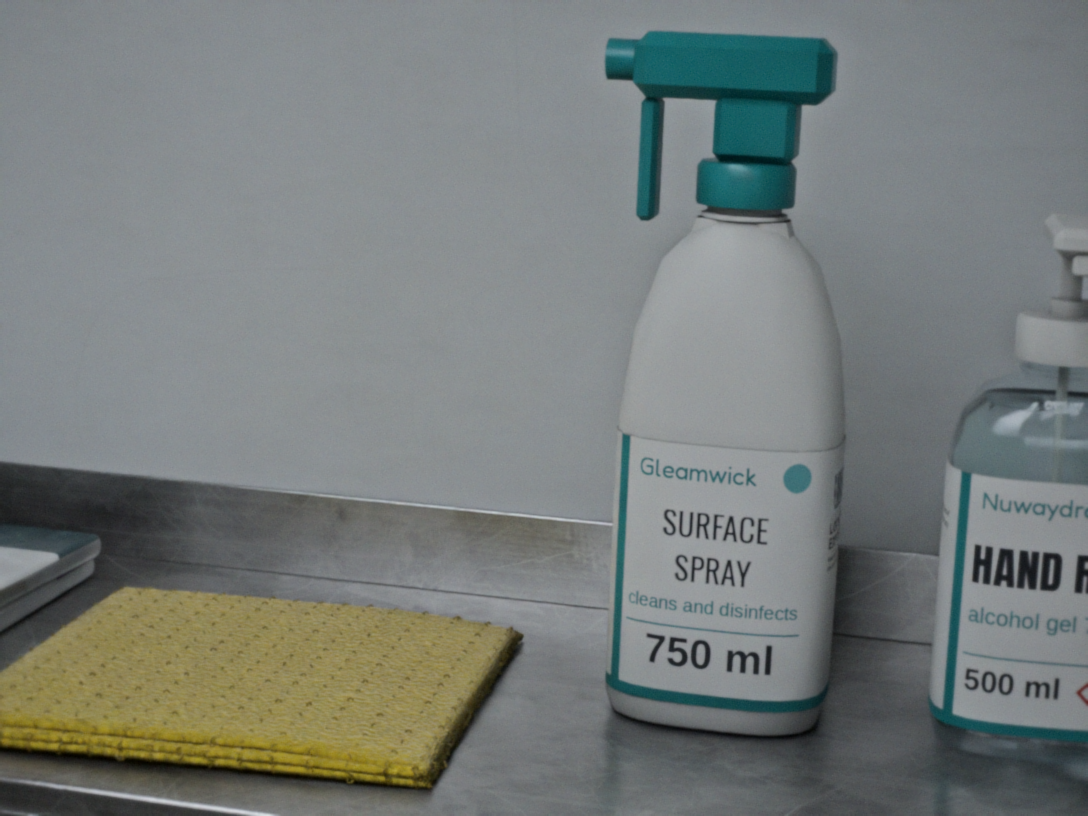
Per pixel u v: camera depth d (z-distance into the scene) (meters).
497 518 0.967
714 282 0.777
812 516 0.785
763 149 0.779
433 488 0.979
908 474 0.924
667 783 0.754
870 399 0.922
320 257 0.972
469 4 0.935
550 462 0.963
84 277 1.003
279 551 0.997
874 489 0.929
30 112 0.995
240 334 0.989
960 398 0.912
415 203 0.957
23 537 0.960
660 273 0.794
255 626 0.884
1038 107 0.883
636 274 0.938
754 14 0.905
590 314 0.946
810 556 0.789
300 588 0.976
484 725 0.806
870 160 0.904
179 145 0.980
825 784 0.759
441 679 0.831
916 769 0.778
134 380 1.006
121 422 1.012
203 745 0.752
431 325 0.965
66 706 0.780
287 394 0.988
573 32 0.925
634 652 0.807
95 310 1.005
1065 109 0.881
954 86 0.890
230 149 0.974
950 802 0.747
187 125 0.977
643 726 0.811
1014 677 0.780
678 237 0.930
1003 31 0.881
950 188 0.898
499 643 0.883
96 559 1.010
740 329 0.776
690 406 0.783
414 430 0.976
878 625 0.933
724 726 0.802
